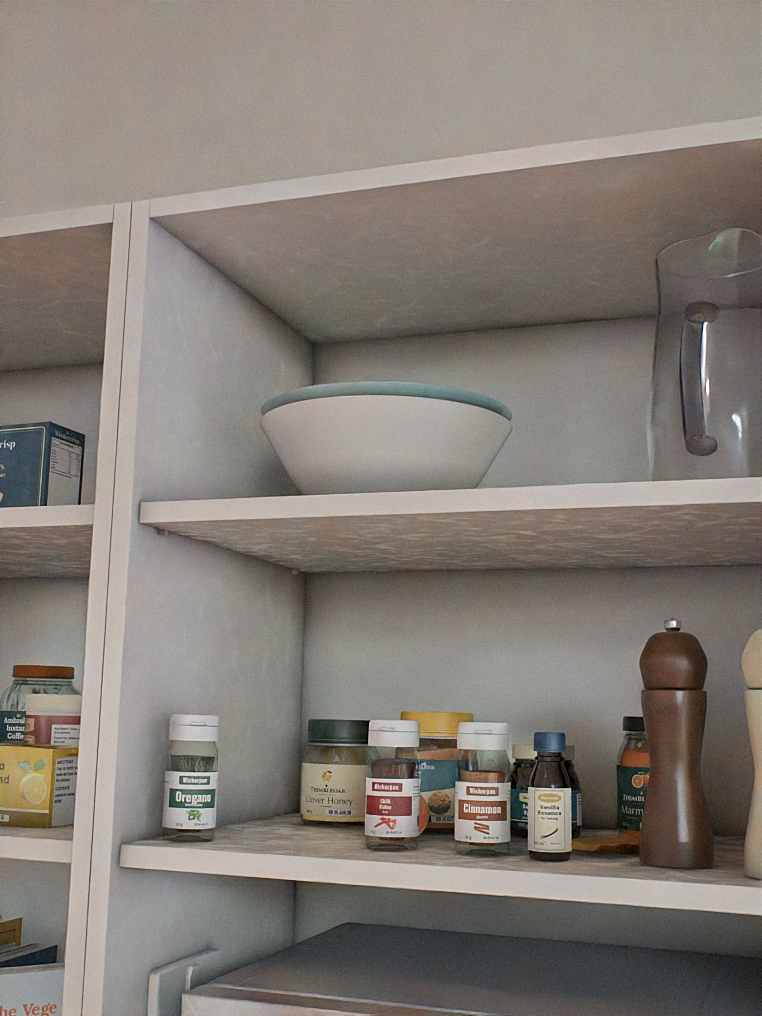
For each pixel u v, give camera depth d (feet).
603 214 3.338
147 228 3.429
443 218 3.392
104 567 3.285
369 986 3.152
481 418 3.465
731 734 3.853
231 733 3.816
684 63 4.353
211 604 3.717
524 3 4.611
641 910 3.853
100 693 3.223
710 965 3.520
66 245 3.657
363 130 4.753
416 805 3.205
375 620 4.324
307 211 3.366
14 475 3.987
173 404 3.533
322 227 3.475
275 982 3.172
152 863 3.130
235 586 3.880
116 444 3.342
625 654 4.008
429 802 3.624
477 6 4.677
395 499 3.075
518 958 3.560
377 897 4.149
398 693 4.249
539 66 4.544
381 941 3.773
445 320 4.273
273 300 4.107
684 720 2.993
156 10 5.200
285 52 4.939
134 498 3.306
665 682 3.018
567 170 3.074
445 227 3.454
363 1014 2.879
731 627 3.909
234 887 3.798
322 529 3.358
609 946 3.778
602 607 4.060
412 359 4.450
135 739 3.267
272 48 4.964
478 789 3.100
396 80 4.741
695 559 3.802
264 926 3.996
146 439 3.379
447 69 4.674
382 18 4.811
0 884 4.655
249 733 3.940
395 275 3.844
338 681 4.332
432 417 3.379
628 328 4.194
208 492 3.725
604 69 4.454
